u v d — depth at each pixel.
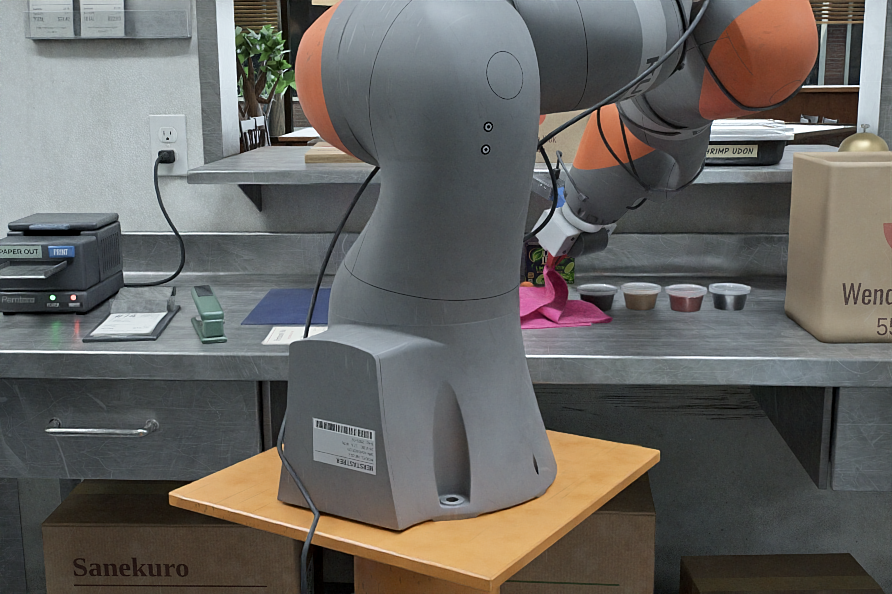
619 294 1.914
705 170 1.815
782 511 2.184
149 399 1.585
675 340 1.591
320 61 0.943
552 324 1.685
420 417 0.928
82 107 2.111
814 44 1.162
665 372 1.508
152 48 2.080
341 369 0.904
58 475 1.618
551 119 1.934
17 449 1.614
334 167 1.897
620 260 2.070
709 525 2.199
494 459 0.949
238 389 1.574
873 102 2.049
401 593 1.002
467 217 0.907
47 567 1.793
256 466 1.061
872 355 1.501
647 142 1.420
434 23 0.874
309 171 1.856
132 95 2.100
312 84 0.959
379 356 0.888
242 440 1.589
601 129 1.416
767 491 2.177
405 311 0.930
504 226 0.932
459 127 0.878
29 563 2.309
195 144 2.111
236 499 0.980
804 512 2.181
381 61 0.887
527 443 0.979
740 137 1.826
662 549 2.215
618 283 2.010
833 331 1.560
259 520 0.942
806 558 1.958
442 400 0.939
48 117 2.119
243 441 1.589
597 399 2.162
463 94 0.872
